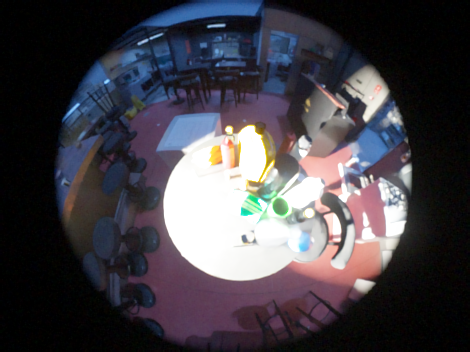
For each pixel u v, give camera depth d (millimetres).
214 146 536
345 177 1354
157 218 1405
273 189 388
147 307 702
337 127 1224
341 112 1097
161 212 1450
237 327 707
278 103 2835
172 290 943
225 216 486
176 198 523
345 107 965
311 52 1693
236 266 385
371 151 2120
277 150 660
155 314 701
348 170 1393
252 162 415
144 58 2806
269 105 2745
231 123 2321
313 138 1563
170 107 2822
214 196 529
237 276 364
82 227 602
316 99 1329
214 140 699
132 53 2103
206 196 529
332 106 1033
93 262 421
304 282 972
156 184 1659
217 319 773
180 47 2509
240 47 3119
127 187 1046
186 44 2756
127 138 2172
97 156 1752
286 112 2608
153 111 2812
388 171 1035
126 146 2032
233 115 2470
